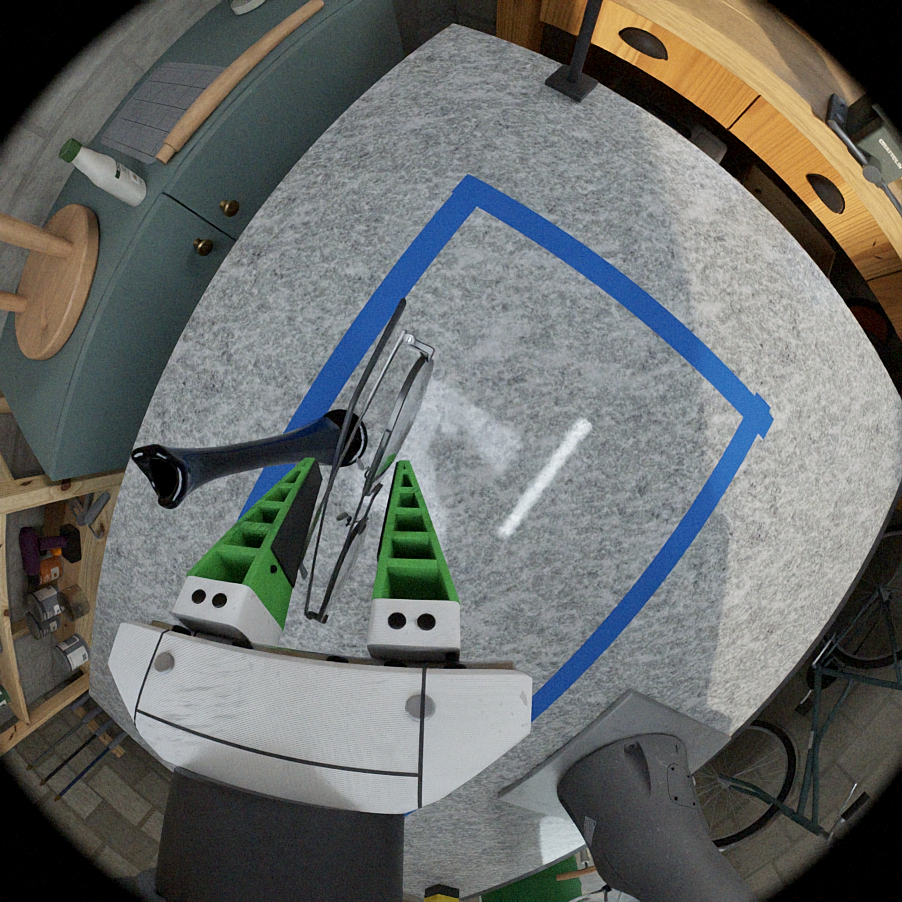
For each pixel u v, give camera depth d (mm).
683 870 200
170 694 56
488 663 82
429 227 395
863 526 397
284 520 109
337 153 388
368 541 439
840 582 409
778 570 414
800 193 407
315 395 424
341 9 321
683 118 673
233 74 318
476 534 431
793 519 405
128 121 351
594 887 1497
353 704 62
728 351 390
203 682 60
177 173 368
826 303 366
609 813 343
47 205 366
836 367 376
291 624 460
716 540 416
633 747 428
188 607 77
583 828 360
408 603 85
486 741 58
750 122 362
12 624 675
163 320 535
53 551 715
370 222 398
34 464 672
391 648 78
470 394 414
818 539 405
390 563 96
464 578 438
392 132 382
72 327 389
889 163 163
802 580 414
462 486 426
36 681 842
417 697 63
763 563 415
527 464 419
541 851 504
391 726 59
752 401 393
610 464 414
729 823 887
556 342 403
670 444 407
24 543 549
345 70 445
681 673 439
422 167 387
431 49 359
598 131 366
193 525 454
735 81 306
